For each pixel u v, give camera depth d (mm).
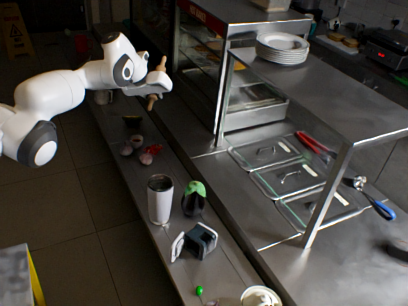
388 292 1049
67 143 2928
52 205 2372
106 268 2029
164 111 1762
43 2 4592
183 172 1485
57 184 2535
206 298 1039
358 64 2498
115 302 1872
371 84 2477
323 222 1247
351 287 1051
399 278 1093
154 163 1515
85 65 1133
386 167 2509
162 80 1244
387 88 2374
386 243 1202
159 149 1571
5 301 1004
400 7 2753
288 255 1124
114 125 1718
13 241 2117
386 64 2463
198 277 1093
